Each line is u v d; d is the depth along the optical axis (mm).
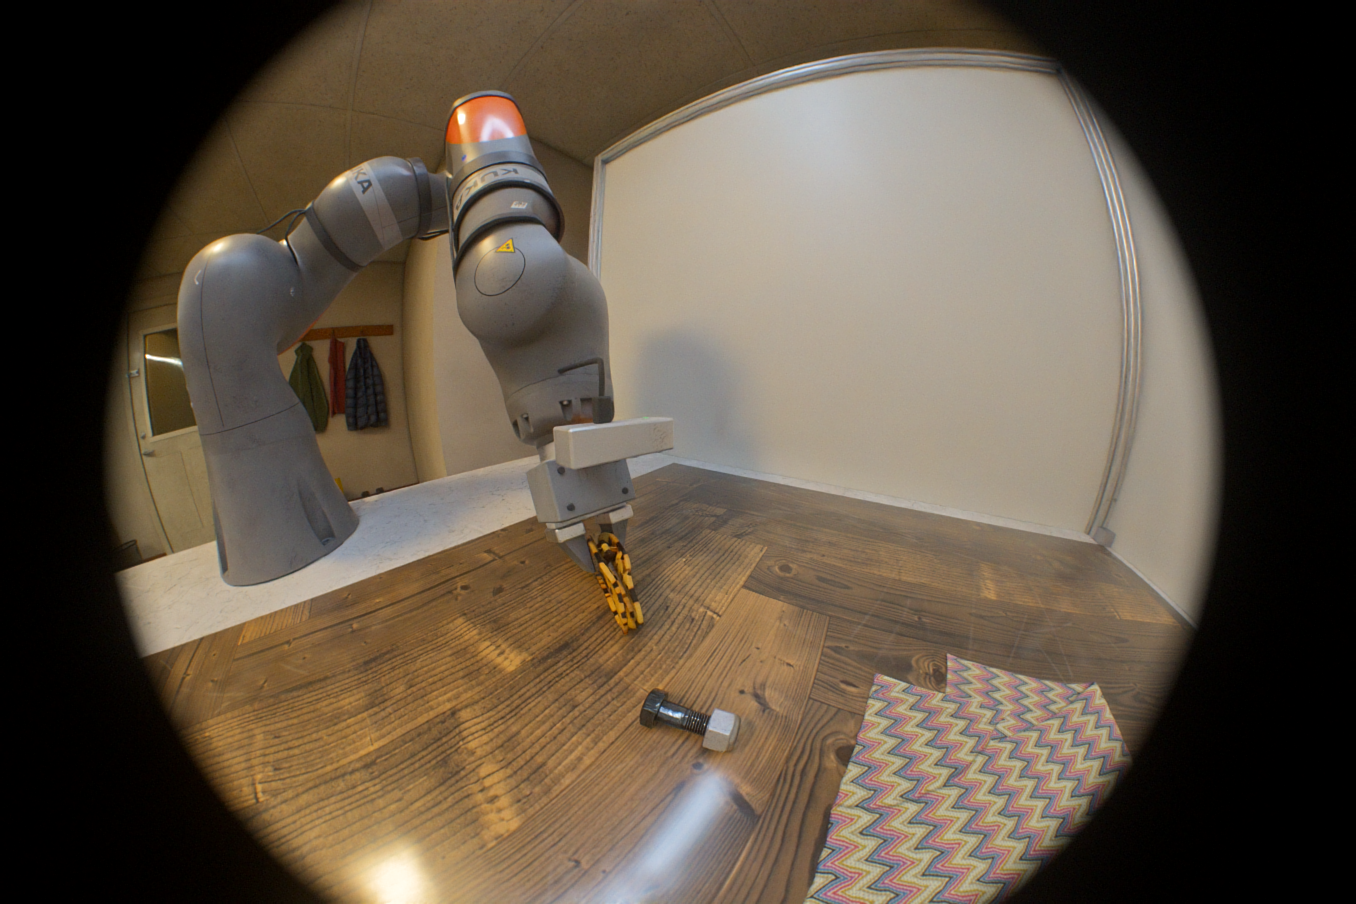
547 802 74
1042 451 249
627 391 788
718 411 638
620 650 180
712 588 249
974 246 251
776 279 492
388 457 2026
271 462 159
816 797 72
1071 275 143
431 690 118
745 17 271
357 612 156
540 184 228
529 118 712
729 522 380
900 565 250
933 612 175
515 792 75
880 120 250
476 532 330
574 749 105
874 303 396
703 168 498
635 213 640
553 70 481
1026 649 98
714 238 541
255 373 127
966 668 110
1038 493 260
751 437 604
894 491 443
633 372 762
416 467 2265
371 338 1702
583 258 1311
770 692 141
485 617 194
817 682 142
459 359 958
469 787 70
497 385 1117
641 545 324
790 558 290
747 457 619
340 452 1639
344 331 1476
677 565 286
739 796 81
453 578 235
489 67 387
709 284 578
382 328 1752
